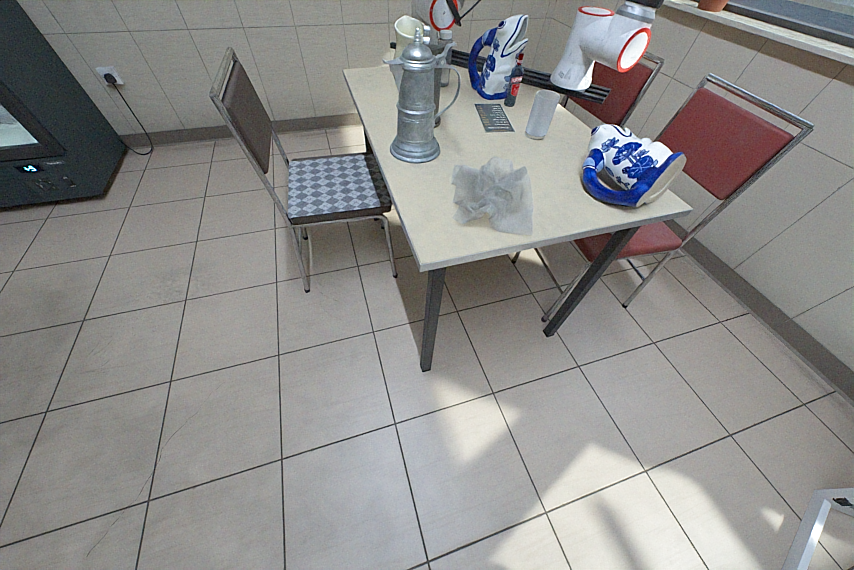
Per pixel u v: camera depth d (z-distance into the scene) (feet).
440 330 4.534
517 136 3.172
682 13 4.987
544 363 4.282
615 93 4.131
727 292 5.190
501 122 3.335
